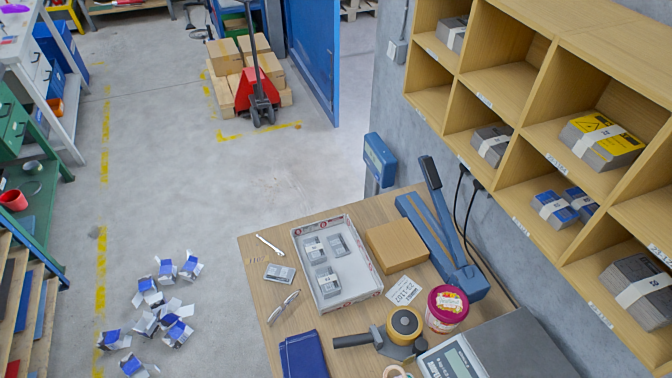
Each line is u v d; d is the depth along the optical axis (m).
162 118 3.166
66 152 2.864
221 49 3.314
